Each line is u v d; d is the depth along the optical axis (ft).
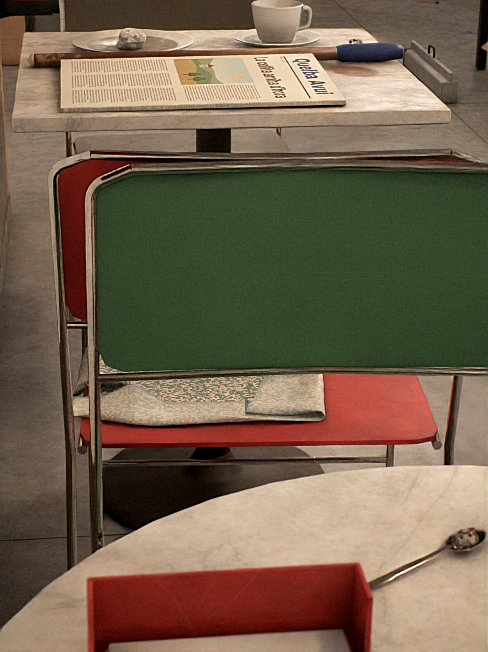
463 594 2.650
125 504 7.642
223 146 7.130
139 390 5.524
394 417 5.487
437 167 4.471
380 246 4.543
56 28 18.760
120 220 4.450
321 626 2.268
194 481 7.779
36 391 9.107
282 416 5.465
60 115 6.072
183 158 4.545
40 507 7.717
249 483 7.787
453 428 5.275
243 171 4.465
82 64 6.850
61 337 4.965
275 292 4.557
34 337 9.941
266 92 6.365
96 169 4.582
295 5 7.528
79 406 5.532
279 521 2.893
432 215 4.523
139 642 2.203
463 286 4.561
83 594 2.637
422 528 2.873
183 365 4.569
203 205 4.482
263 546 2.802
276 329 4.580
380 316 4.586
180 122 6.129
